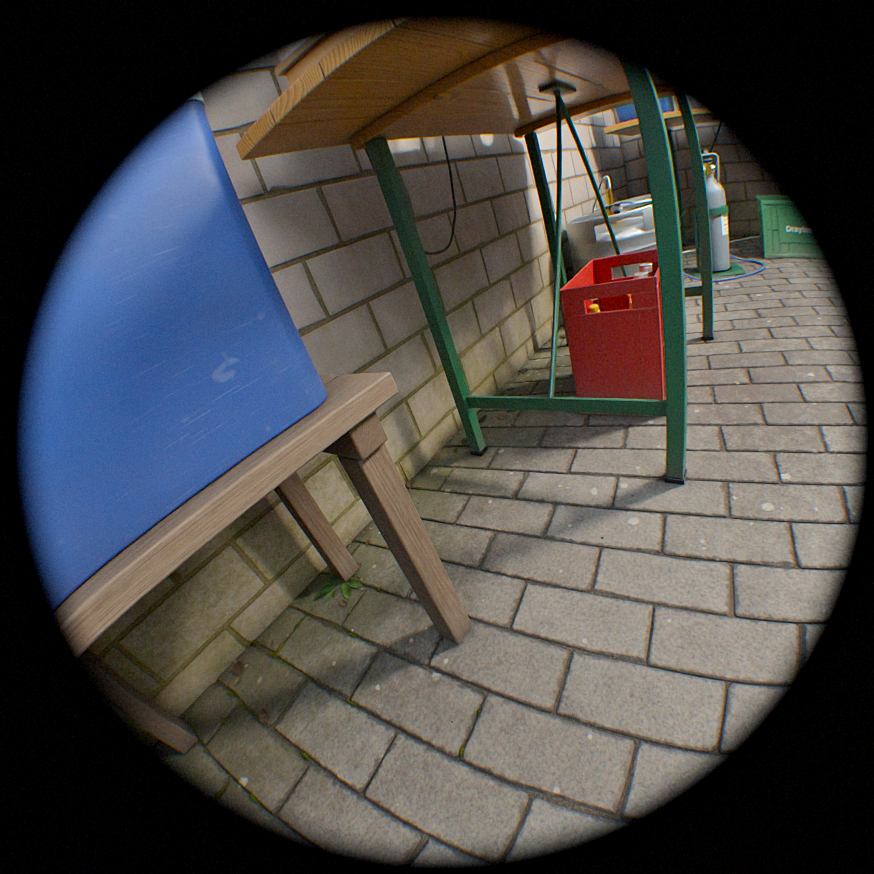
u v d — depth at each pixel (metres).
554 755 0.388
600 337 0.824
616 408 0.672
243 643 0.664
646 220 1.234
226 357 0.276
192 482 0.266
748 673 0.378
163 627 0.551
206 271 0.255
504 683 0.481
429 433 1.017
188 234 0.241
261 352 0.297
